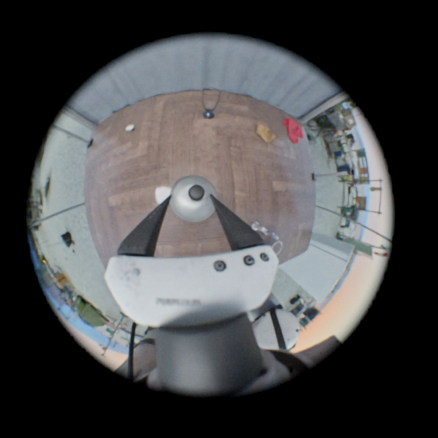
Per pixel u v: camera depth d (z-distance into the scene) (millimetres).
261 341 78
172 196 171
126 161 319
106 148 272
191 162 365
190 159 362
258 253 60
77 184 740
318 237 667
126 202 356
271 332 87
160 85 180
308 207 488
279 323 96
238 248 73
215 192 199
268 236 472
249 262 52
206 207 184
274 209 448
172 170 362
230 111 325
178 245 422
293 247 527
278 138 378
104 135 243
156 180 361
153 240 74
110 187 327
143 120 281
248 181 406
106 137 252
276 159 401
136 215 374
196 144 352
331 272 330
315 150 1200
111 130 249
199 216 183
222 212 118
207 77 184
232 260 55
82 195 821
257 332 104
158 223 92
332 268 334
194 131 337
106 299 1295
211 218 417
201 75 164
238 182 403
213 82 218
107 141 262
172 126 317
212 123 336
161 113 288
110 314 1493
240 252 61
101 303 1325
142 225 80
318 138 1147
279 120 352
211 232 428
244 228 92
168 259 51
